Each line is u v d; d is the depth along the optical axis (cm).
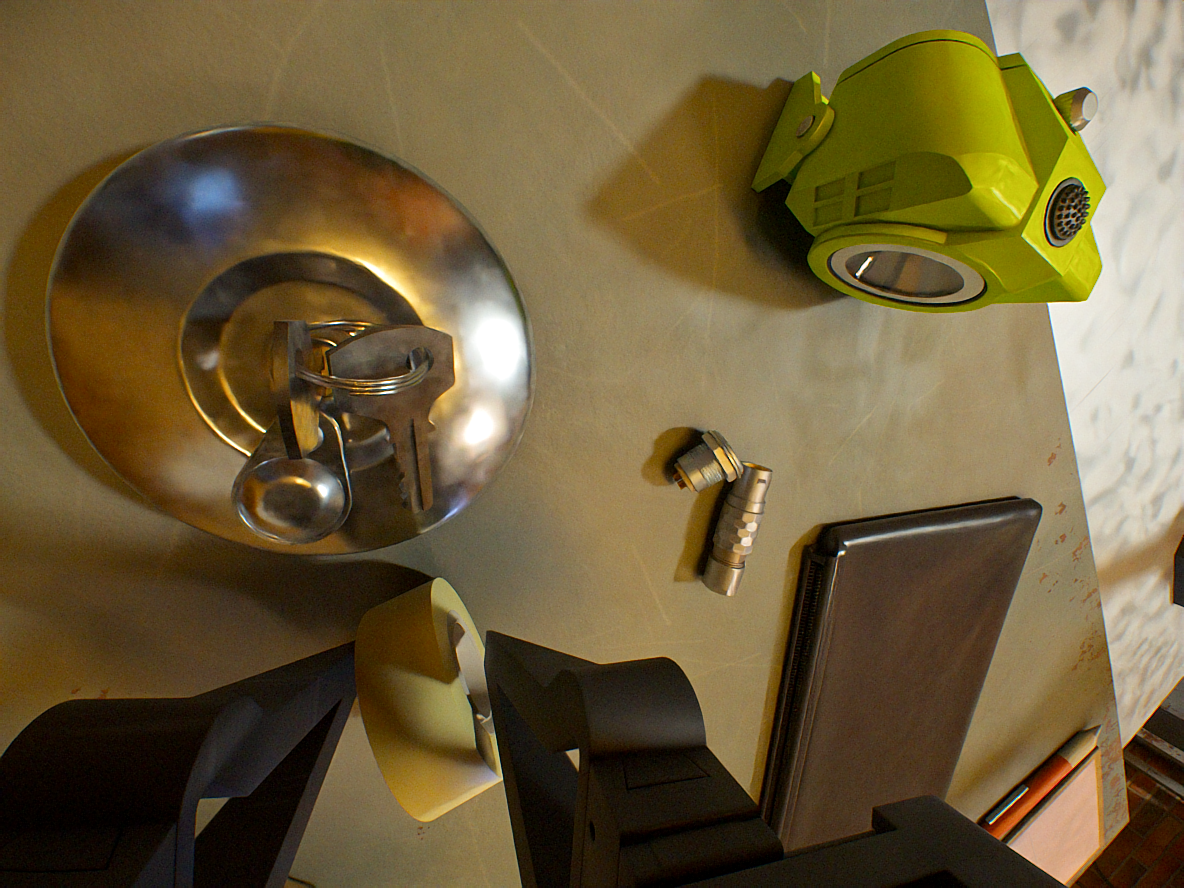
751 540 16.5
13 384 10.0
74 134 9.3
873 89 11.4
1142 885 175.4
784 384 16.9
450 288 10.0
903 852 5.3
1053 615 28.7
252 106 10.1
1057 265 10.2
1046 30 22.8
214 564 12.3
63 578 11.2
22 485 10.5
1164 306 32.8
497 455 11.8
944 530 20.9
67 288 8.3
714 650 19.5
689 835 5.3
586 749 6.4
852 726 22.7
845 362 17.6
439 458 10.9
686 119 13.2
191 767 5.1
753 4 13.0
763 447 17.4
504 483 14.4
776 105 14.0
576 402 14.4
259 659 13.3
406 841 16.8
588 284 13.6
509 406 11.5
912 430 19.8
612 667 7.4
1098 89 25.1
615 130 12.7
